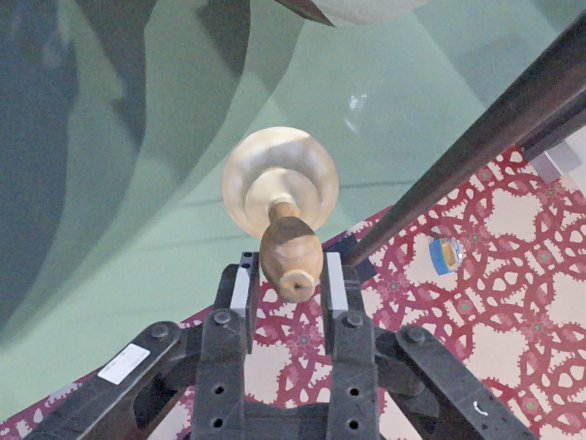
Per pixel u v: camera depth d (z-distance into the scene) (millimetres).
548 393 505
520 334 522
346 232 544
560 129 515
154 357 119
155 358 119
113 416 107
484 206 567
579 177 572
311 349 501
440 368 118
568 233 564
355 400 102
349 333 129
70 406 105
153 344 123
